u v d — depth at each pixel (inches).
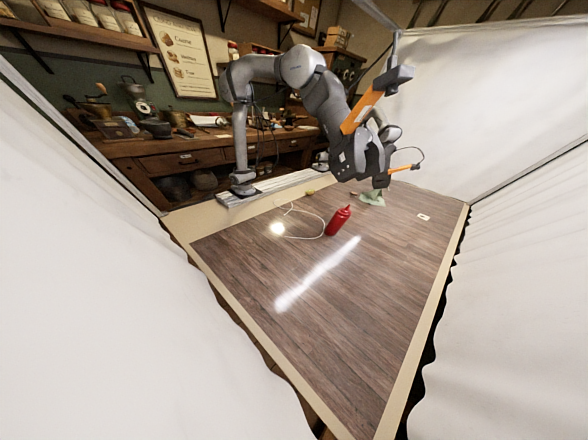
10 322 2.12
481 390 9.59
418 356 13.97
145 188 39.15
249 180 28.48
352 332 14.94
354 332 14.96
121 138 32.59
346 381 12.32
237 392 5.38
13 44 28.17
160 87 43.26
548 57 22.71
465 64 27.47
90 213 5.94
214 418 3.67
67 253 3.99
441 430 9.46
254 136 47.62
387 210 32.40
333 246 23.30
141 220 12.86
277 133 52.48
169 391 3.14
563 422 6.89
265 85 60.38
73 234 4.52
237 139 20.56
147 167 36.43
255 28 47.16
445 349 13.70
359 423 10.78
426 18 47.90
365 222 28.56
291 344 13.82
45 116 35.20
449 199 38.90
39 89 32.58
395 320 16.10
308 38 58.41
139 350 3.44
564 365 8.30
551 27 21.34
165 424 2.63
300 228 25.74
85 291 3.50
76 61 33.00
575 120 24.05
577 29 20.52
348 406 11.33
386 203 34.61
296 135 58.85
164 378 3.27
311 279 18.84
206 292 14.13
